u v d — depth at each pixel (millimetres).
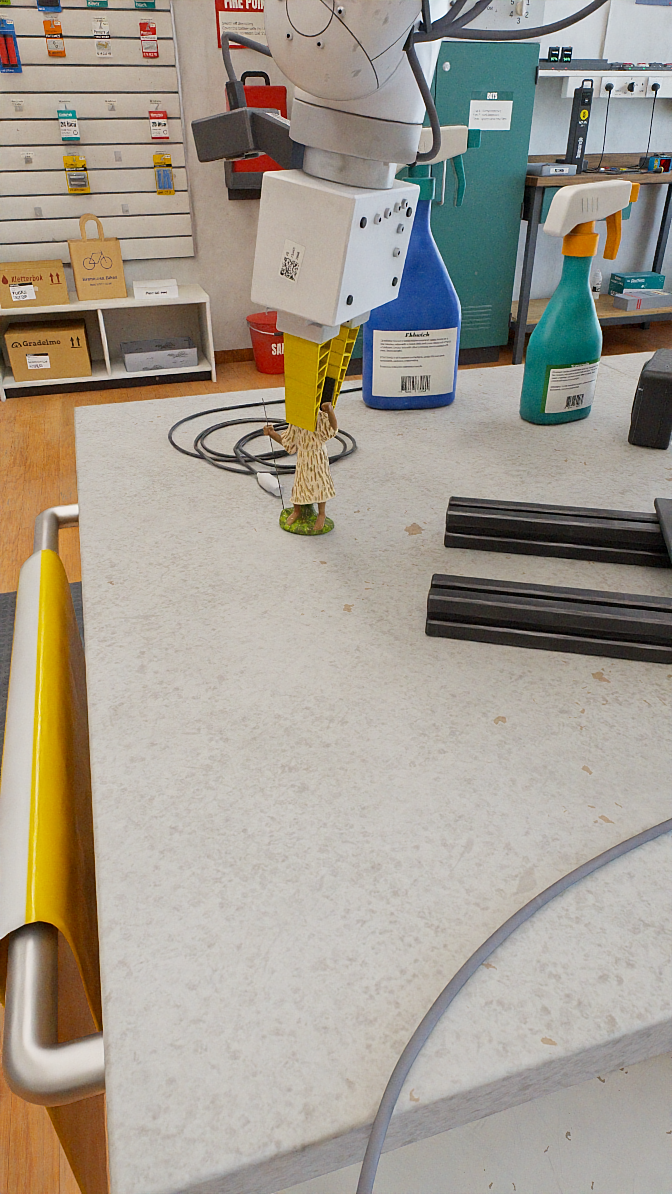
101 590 534
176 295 3685
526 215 3894
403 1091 259
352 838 350
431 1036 274
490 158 3612
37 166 3512
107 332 3969
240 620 501
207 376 3956
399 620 500
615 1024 277
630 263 4651
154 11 3358
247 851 344
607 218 748
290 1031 276
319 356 509
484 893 324
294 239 450
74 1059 343
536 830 353
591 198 710
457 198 764
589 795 371
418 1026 273
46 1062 342
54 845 443
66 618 682
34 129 3439
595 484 681
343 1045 272
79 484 688
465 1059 268
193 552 579
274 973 295
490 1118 594
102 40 3340
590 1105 602
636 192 735
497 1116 595
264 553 577
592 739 404
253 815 361
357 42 367
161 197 3720
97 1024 460
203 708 427
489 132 3552
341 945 305
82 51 3348
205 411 845
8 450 3150
